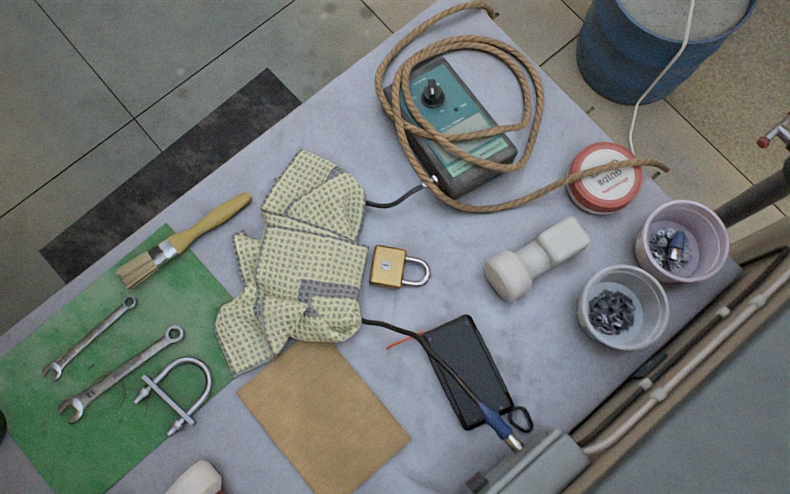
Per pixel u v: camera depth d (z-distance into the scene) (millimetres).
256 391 836
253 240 867
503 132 850
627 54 1546
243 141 1744
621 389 846
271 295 848
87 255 1677
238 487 815
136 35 1817
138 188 1716
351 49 1805
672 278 809
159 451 825
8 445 827
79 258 1676
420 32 943
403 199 860
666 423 600
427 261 877
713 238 842
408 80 886
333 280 833
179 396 837
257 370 846
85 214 1701
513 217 890
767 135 783
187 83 1784
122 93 1779
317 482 812
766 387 604
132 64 1798
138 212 1702
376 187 900
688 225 874
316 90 1778
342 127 919
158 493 814
